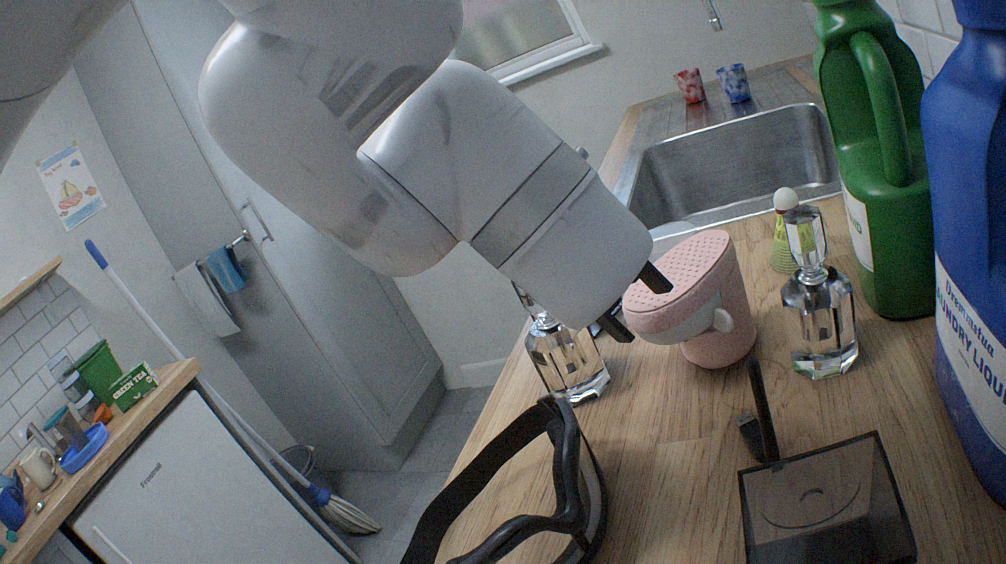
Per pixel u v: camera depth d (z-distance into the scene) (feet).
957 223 0.635
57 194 4.682
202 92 0.592
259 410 6.837
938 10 1.330
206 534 3.849
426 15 0.629
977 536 0.574
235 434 4.589
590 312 0.918
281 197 0.701
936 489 0.715
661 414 1.334
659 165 3.477
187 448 3.960
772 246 1.635
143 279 5.673
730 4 4.095
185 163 5.051
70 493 2.829
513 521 0.884
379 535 5.711
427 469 6.485
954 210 0.635
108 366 4.416
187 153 4.964
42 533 2.494
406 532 5.591
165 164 5.172
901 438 0.865
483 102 0.843
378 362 6.596
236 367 6.678
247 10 0.536
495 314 6.914
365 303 6.632
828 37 1.006
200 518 3.853
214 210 5.264
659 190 3.460
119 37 4.422
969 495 0.651
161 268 5.938
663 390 1.411
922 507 0.707
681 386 1.389
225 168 5.087
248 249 5.389
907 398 0.934
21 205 4.228
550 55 5.478
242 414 6.575
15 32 0.214
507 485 1.361
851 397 1.040
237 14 0.554
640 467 1.209
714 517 0.981
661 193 3.477
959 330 0.706
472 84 0.845
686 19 4.325
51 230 4.583
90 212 5.089
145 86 4.670
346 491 6.744
